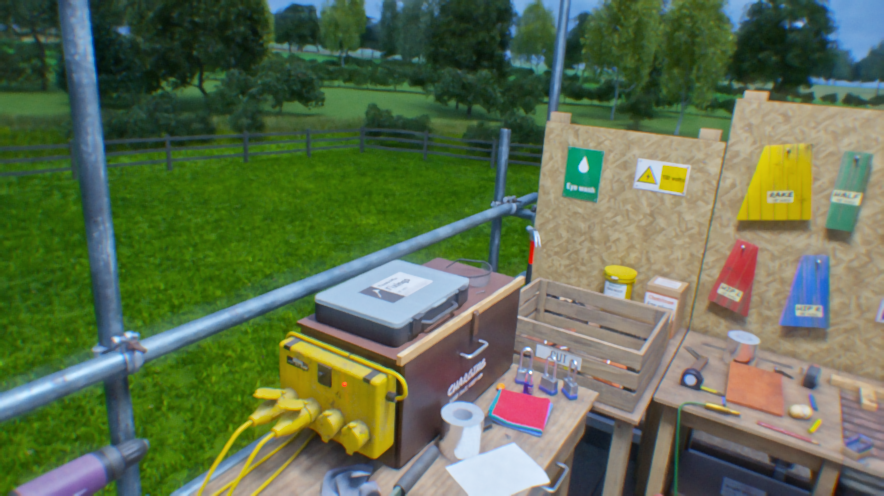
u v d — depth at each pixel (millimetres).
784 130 2065
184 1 39551
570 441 1662
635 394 1758
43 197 15770
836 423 1798
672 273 2378
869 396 1921
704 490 2098
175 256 12179
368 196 18228
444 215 16653
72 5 1040
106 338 1231
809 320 2117
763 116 2089
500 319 1719
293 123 33061
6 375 7548
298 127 31277
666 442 1925
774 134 2084
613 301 2132
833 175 2018
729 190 2200
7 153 20732
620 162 2391
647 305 2266
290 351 1378
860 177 1947
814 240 2090
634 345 2127
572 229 2564
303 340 1409
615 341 2162
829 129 1995
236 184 18771
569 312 2235
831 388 2004
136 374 7790
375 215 16236
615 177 2415
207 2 39946
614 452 1827
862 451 1627
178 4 39959
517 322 1915
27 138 25088
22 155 20715
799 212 2059
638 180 2365
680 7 47515
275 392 1348
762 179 2099
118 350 1218
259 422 1320
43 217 14057
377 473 1374
